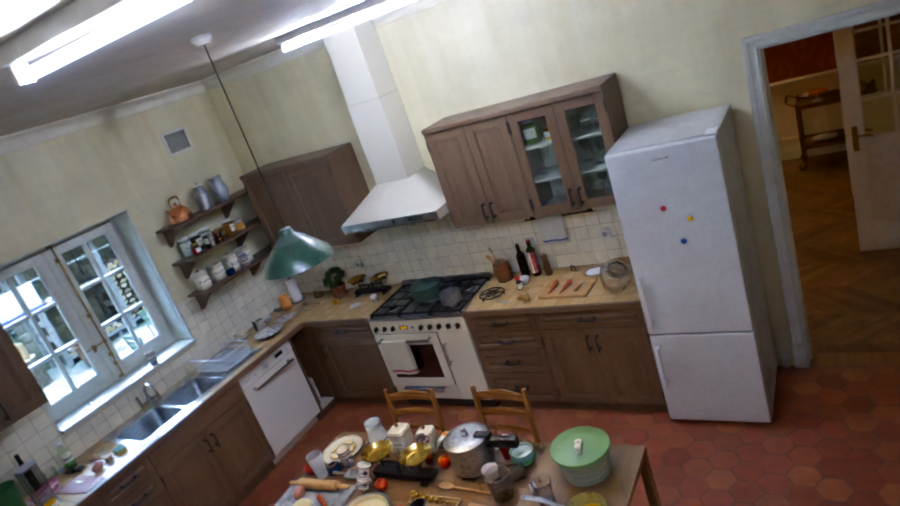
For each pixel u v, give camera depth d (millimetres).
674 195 3522
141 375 4922
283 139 5549
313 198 5211
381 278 5475
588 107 4201
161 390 5059
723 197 3408
